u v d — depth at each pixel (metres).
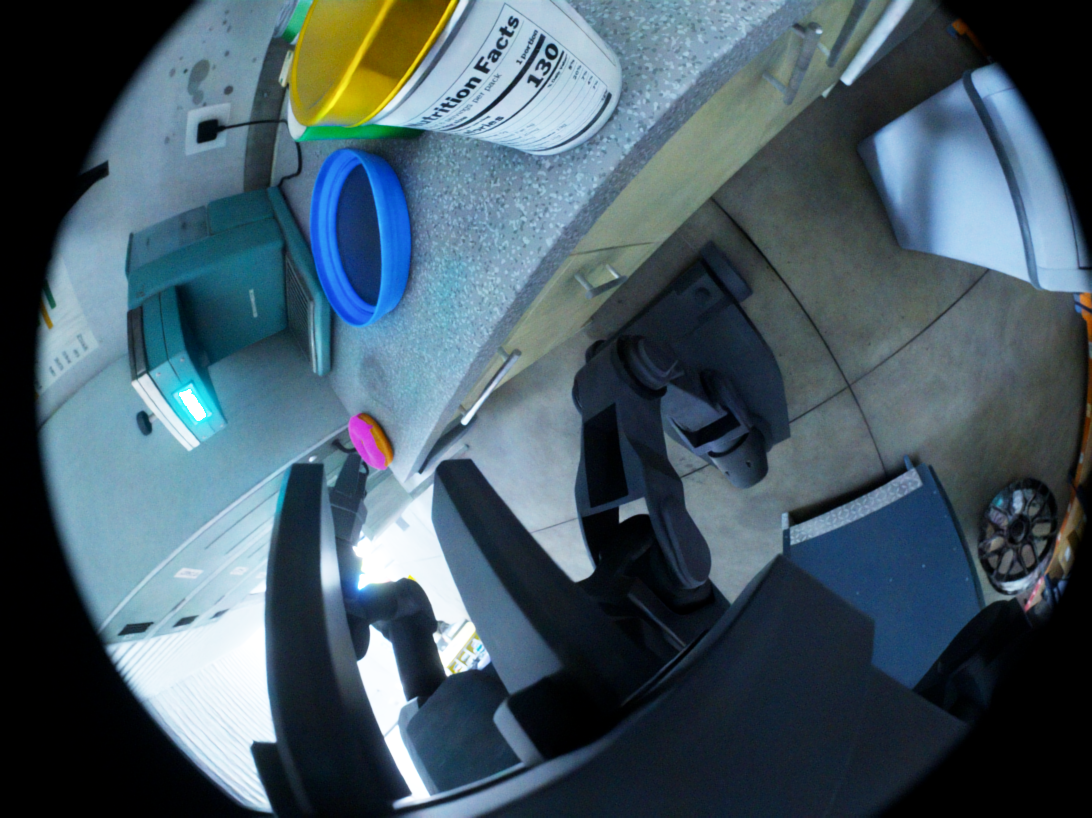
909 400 0.678
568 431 1.524
